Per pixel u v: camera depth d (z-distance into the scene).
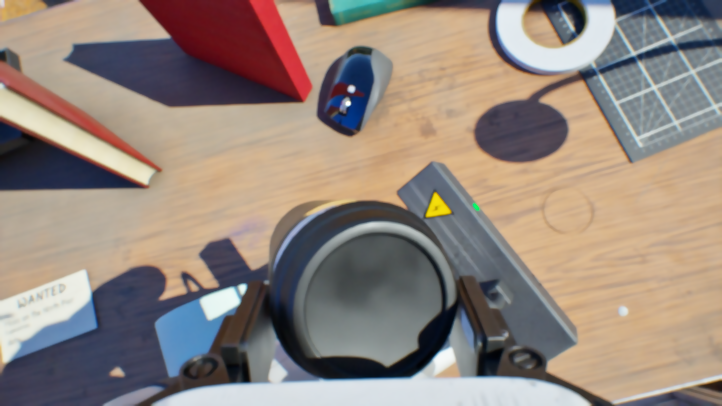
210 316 0.432
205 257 0.580
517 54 0.580
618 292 0.520
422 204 0.267
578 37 0.573
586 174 0.552
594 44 0.569
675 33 0.574
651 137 0.550
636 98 0.562
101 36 0.666
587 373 0.506
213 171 0.603
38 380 0.569
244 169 0.599
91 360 0.567
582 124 0.565
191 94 0.631
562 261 0.534
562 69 0.568
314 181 0.586
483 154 0.570
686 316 0.508
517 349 0.133
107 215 0.606
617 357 0.506
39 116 0.427
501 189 0.559
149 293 0.577
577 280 0.527
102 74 0.653
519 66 0.589
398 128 0.589
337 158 0.589
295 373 0.243
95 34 0.668
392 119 0.592
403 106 0.595
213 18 0.484
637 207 0.537
